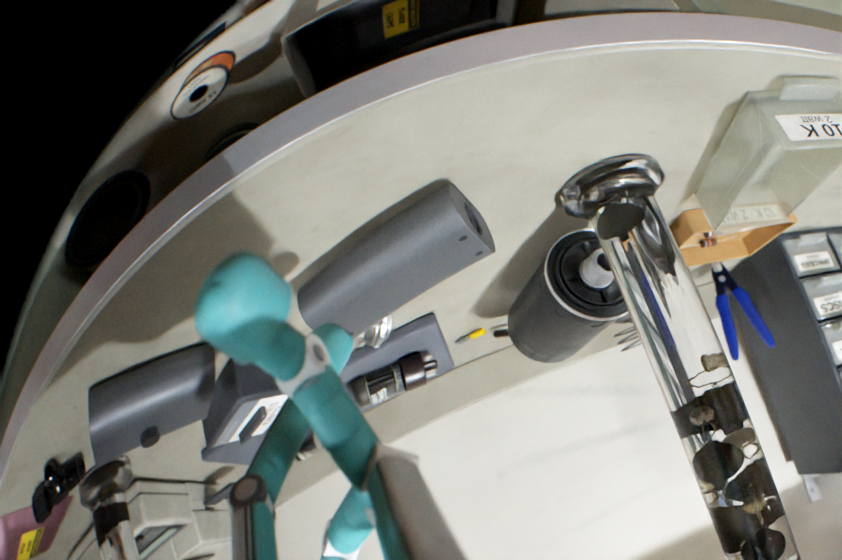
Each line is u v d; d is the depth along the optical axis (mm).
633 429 665
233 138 246
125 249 76
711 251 484
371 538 575
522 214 283
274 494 124
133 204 165
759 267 574
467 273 337
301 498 539
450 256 227
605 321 367
